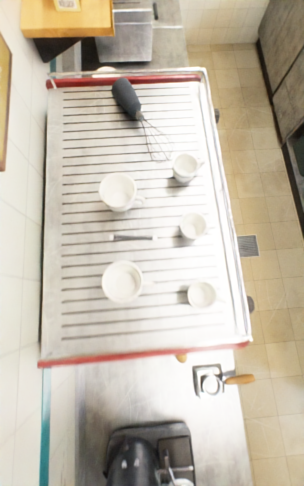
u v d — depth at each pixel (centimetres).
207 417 84.6
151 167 57.7
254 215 200.8
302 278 189.0
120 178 51.3
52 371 61.9
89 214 54.3
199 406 85.4
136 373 87.4
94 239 52.9
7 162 47.8
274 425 163.5
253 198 204.6
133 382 86.7
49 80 61.7
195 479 76.5
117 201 54.4
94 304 49.6
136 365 88.1
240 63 240.6
